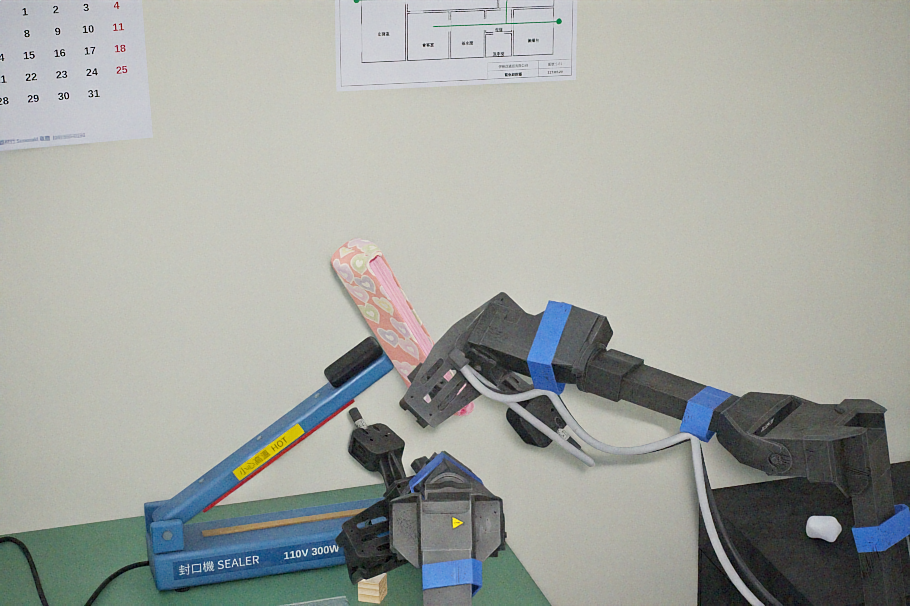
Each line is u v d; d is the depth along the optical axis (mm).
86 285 2282
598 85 2382
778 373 2575
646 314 2495
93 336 2303
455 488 1865
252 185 2301
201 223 2298
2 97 2187
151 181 2266
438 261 2395
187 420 2368
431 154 2350
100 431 2341
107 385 2326
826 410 1658
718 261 2500
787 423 1642
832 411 1653
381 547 2064
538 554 2558
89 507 2367
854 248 2549
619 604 2616
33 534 2330
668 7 2376
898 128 2514
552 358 1730
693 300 2508
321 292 2365
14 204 2230
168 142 2258
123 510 2380
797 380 2586
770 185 2488
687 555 2622
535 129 2377
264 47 2255
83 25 2190
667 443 1680
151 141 2252
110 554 2273
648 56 2389
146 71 2224
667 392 1683
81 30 2191
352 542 2032
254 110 2274
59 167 2232
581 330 1736
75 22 2187
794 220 2513
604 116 2397
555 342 1737
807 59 2449
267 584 2190
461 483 1895
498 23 2323
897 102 2502
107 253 2278
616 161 2419
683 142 2436
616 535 2582
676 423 2556
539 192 2404
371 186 2342
